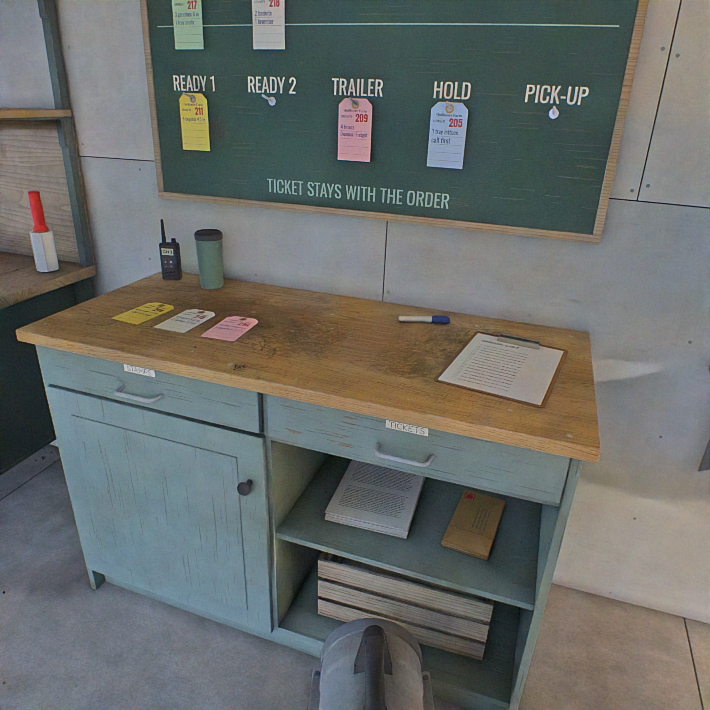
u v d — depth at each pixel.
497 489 1.079
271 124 1.488
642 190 1.278
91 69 1.628
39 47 1.658
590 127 1.244
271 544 1.353
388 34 1.308
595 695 1.442
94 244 1.879
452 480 1.105
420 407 1.048
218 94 1.504
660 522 1.583
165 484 1.367
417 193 1.430
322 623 1.487
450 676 1.358
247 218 1.648
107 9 1.539
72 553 1.828
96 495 1.479
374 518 1.362
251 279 1.725
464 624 1.368
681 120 1.200
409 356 1.258
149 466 1.361
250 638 1.567
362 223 1.536
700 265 1.297
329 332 1.370
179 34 1.462
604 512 1.630
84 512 1.533
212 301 1.546
